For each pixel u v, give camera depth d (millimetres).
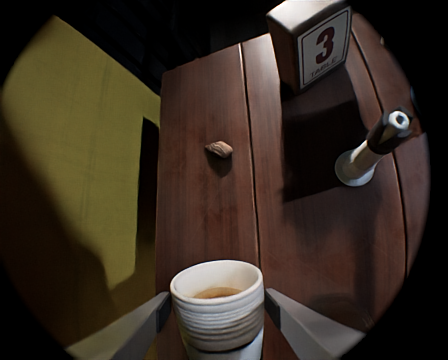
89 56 313
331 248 173
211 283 158
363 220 166
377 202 163
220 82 264
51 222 238
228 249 216
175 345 220
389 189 160
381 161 167
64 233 252
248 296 107
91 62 317
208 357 103
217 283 158
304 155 200
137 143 407
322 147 194
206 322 101
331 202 181
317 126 199
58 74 261
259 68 242
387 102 171
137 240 376
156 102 481
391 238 152
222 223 225
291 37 138
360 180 170
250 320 106
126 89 391
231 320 101
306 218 188
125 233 351
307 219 188
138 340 75
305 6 132
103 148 329
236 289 152
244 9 1225
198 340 104
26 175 216
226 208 227
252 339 106
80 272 264
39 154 233
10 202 196
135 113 410
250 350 106
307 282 176
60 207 252
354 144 180
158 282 247
